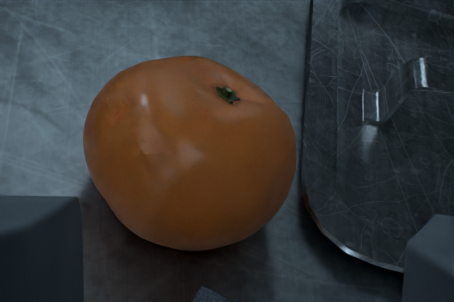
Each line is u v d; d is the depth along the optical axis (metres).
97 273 0.258
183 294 0.262
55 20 0.330
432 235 0.065
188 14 0.357
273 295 0.272
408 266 0.059
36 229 0.065
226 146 0.244
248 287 0.271
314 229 0.296
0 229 0.059
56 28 0.328
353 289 0.283
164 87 0.250
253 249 0.282
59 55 0.318
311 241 0.291
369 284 0.286
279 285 0.275
